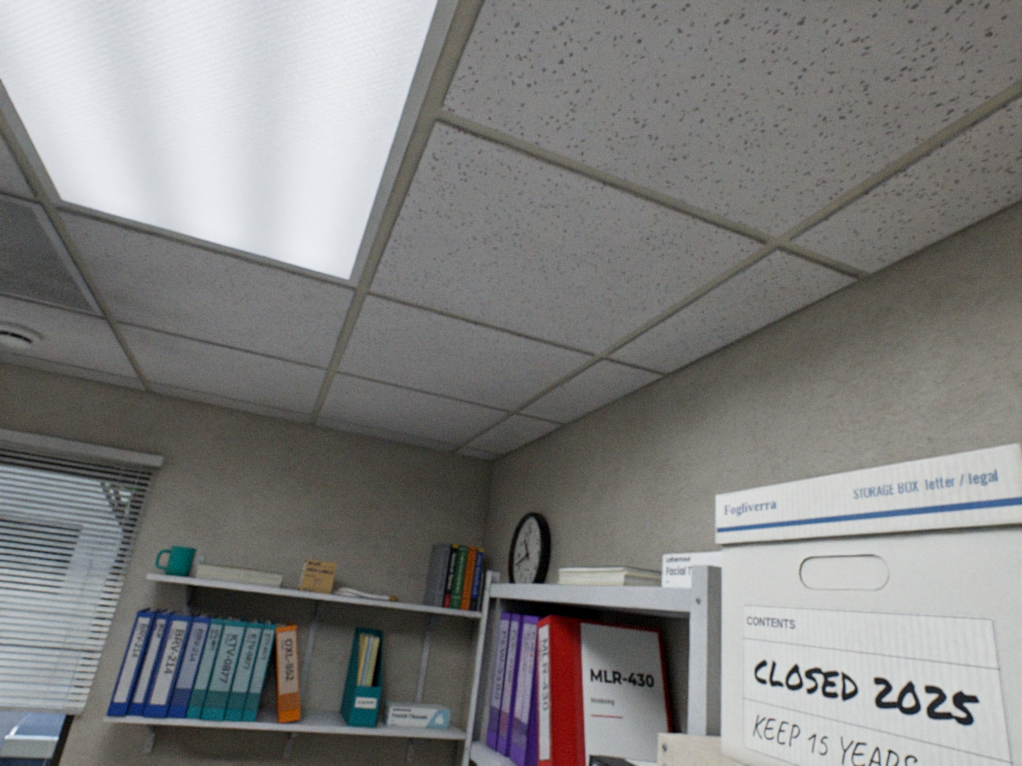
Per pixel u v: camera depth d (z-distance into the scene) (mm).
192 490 2404
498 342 1589
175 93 892
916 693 477
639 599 978
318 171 1022
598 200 1005
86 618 2155
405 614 2568
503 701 1445
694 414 1527
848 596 550
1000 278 909
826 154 854
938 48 688
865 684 516
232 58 820
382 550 2604
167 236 1289
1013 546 440
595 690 1273
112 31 801
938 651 470
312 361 1885
